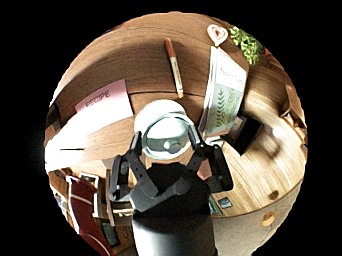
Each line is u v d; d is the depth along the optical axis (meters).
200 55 0.092
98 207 0.627
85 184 0.160
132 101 0.121
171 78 0.119
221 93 0.167
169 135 0.115
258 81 0.377
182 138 0.130
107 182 0.441
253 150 1.116
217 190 0.065
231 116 0.255
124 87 0.095
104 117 0.108
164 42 0.055
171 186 0.065
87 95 0.061
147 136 0.112
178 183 0.059
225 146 1.850
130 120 0.143
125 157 0.089
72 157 0.092
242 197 1.313
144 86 0.112
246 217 0.870
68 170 0.474
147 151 0.133
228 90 0.166
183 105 0.171
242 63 0.107
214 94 0.163
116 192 0.057
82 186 0.139
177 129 0.116
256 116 0.922
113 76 0.071
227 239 0.563
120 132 0.148
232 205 1.587
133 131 0.162
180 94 0.140
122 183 0.070
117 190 0.059
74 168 0.587
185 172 0.067
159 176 0.071
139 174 0.066
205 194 0.059
